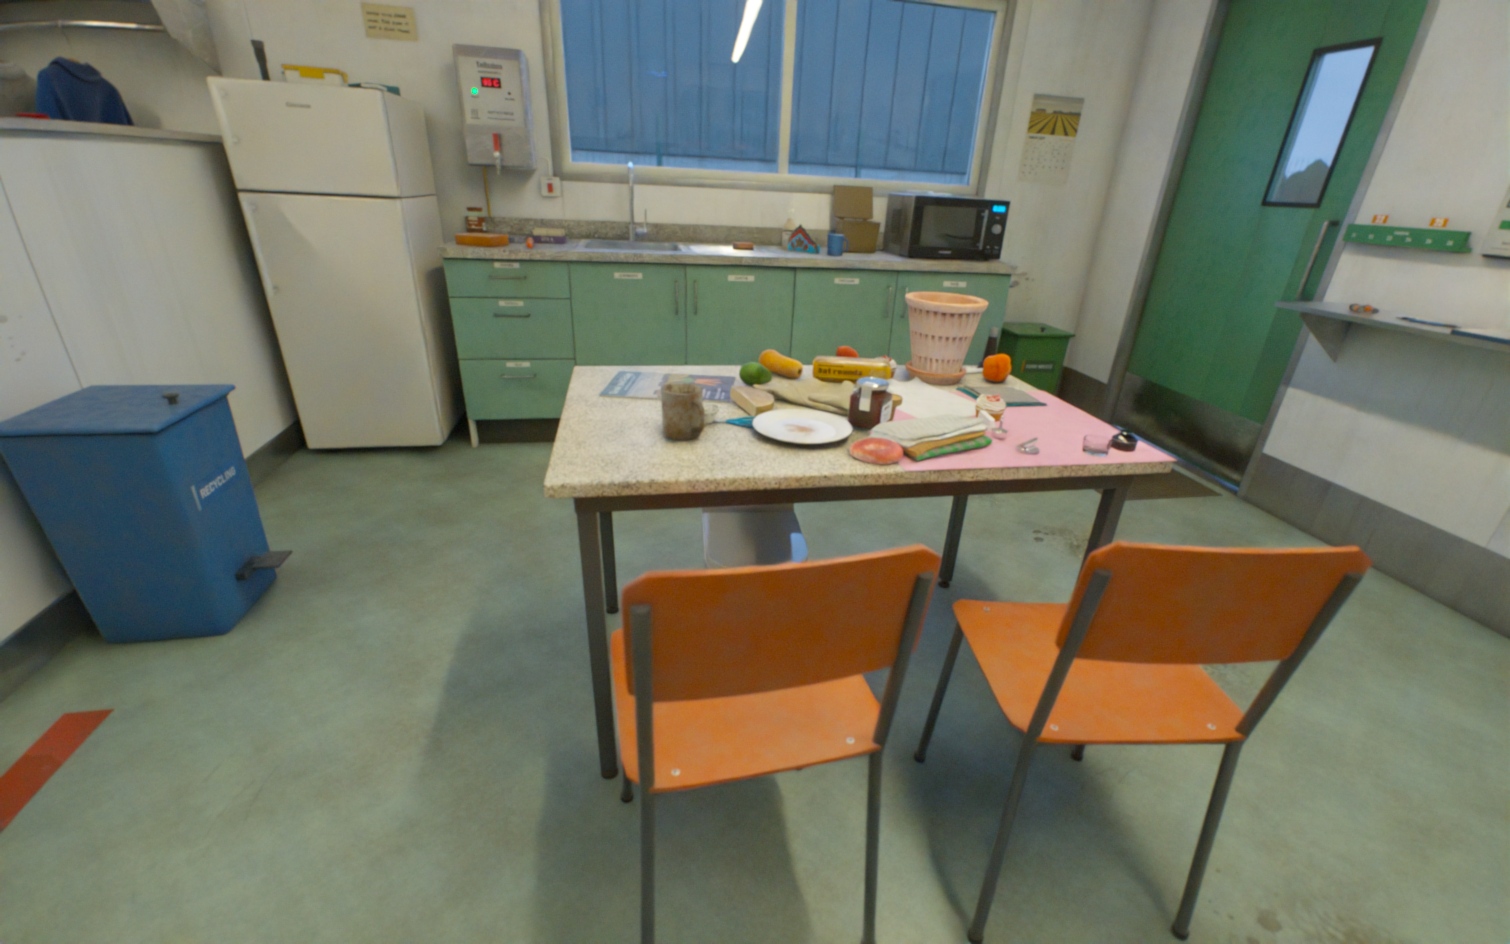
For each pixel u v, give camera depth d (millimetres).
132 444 1531
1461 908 1264
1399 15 2370
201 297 2345
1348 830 1415
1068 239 3844
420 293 2779
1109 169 3713
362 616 1906
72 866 1197
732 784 1444
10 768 1375
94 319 1872
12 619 1584
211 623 1772
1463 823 1446
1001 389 1694
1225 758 1056
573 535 2399
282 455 2825
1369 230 2396
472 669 1730
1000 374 1745
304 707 1578
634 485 1101
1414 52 2276
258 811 1321
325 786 1382
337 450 2987
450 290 2770
